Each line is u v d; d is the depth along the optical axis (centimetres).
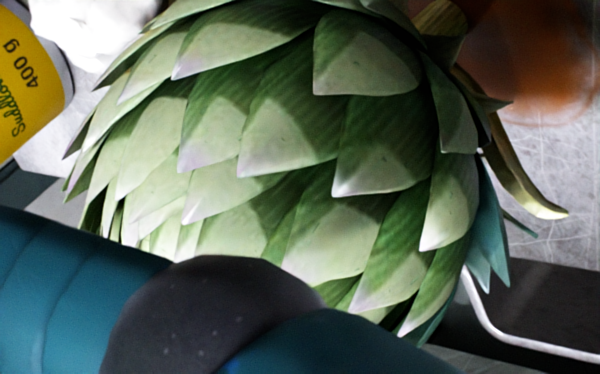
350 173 22.5
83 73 50.1
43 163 60.9
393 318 27.4
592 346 59.8
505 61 31.5
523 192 29.7
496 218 26.7
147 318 8.5
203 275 8.7
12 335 9.2
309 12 24.9
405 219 23.6
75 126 54.6
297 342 8.0
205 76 23.7
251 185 22.7
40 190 187.2
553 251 35.9
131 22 37.6
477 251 28.8
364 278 23.2
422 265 24.1
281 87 23.0
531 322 63.8
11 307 9.2
